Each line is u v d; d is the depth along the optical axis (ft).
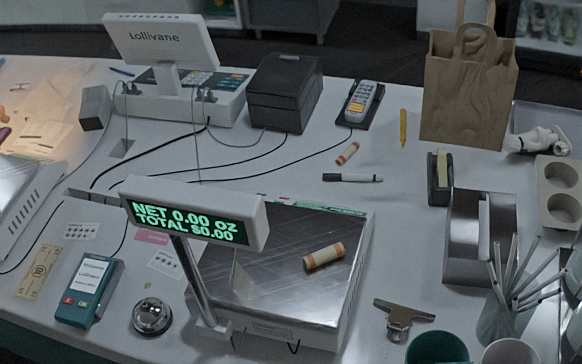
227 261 3.274
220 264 3.263
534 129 4.021
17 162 4.143
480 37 3.957
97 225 4.060
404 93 4.807
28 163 4.117
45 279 3.733
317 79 4.660
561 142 3.927
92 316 3.398
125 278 3.690
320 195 4.057
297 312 2.981
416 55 10.196
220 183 4.247
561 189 3.662
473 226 3.339
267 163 4.350
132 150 4.633
